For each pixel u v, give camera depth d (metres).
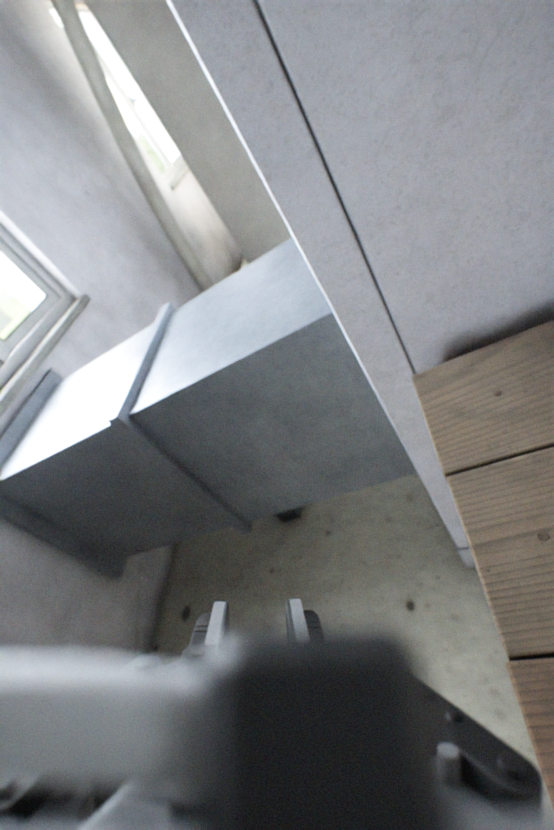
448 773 0.096
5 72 1.636
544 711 0.235
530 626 0.263
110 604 1.220
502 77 0.327
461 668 0.810
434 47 0.318
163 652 1.254
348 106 0.347
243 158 2.413
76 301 1.546
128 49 2.098
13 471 0.957
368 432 0.772
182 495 0.969
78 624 1.112
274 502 0.964
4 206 1.392
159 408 0.763
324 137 0.364
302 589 1.123
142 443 0.810
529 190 0.383
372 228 0.417
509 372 0.399
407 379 0.555
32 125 1.669
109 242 1.860
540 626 0.260
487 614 0.844
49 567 1.096
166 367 0.830
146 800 0.088
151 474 0.916
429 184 0.385
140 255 2.057
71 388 1.150
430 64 0.325
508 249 0.423
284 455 0.837
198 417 0.773
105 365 1.104
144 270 2.041
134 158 1.855
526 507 0.311
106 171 2.050
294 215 0.414
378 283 0.461
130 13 2.002
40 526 1.083
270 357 0.661
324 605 1.057
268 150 0.375
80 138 1.946
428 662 0.848
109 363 1.094
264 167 0.385
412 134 0.358
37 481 0.967
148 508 1.022
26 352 1.320
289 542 1.253
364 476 0.870
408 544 1.036
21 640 0.975
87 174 1.894
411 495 1.121
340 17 0.309
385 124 0.354
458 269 0.441
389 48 0.320
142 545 1.169
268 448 0.825
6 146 1.498
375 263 0.442
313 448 0.815
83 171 1.874
